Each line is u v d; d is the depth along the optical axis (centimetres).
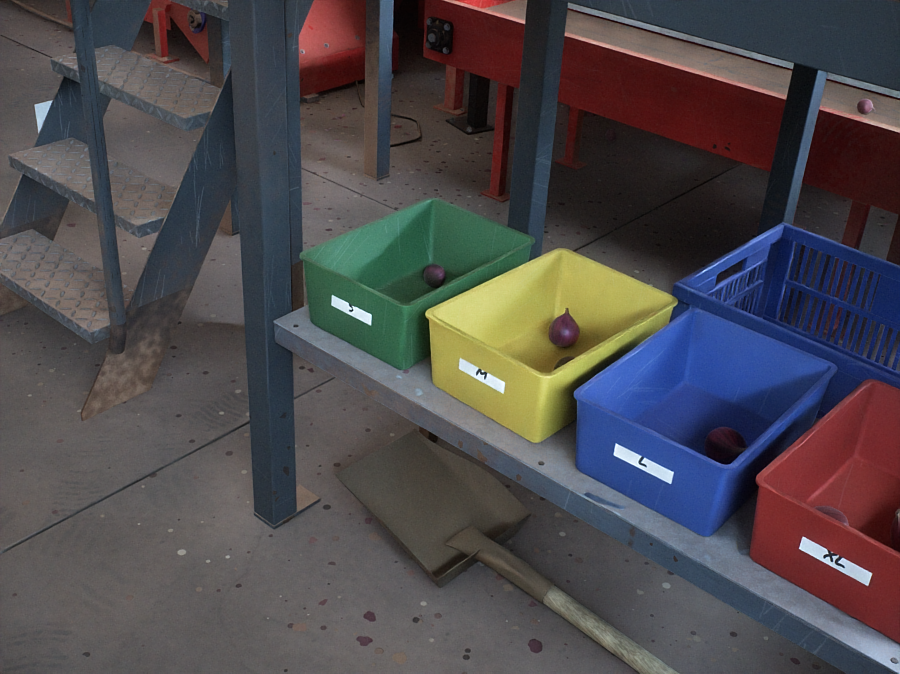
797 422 156.4
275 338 189.5
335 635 189.1
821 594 137.0
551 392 157.2
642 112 299.5
